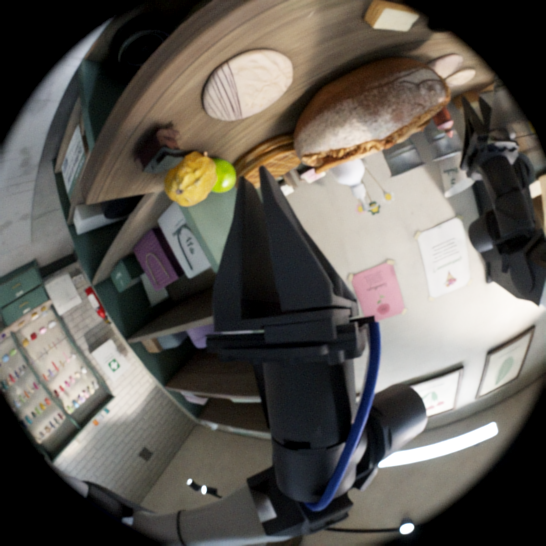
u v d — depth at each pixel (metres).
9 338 0.706
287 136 0.302
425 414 0.099
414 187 0.548
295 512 0.072
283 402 0.090
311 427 0.080
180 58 0.075
